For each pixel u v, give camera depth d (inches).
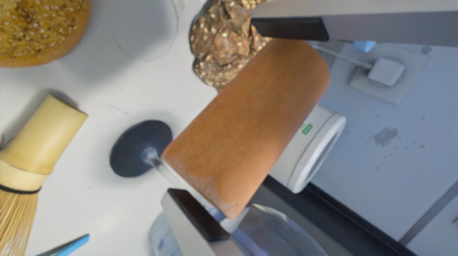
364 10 2.37
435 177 13.66
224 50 7.71
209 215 3.42
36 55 3.99
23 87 4.95
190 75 8.57
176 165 2.91
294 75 3.44
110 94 6.55
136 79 6.93
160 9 6.37
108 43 5.80
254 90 3.29
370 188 16.00
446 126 13.08
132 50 6.37
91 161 7.23
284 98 3.31
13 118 5.10
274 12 3.26
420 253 14.60
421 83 13.55
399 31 2.36
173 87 8.24
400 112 14.37
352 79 15.57
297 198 17.31
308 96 3.55
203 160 2.82
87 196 7.83
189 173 2.75
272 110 3.20
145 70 7.01
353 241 14.99
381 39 2.61
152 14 6.27
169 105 8.55
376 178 15.68
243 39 7.55
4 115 4.95
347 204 17.13
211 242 2.87
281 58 3.56
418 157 14.07
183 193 3.74
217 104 3.35
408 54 13.49
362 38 2.76
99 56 5.79
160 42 6.90
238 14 7.27
